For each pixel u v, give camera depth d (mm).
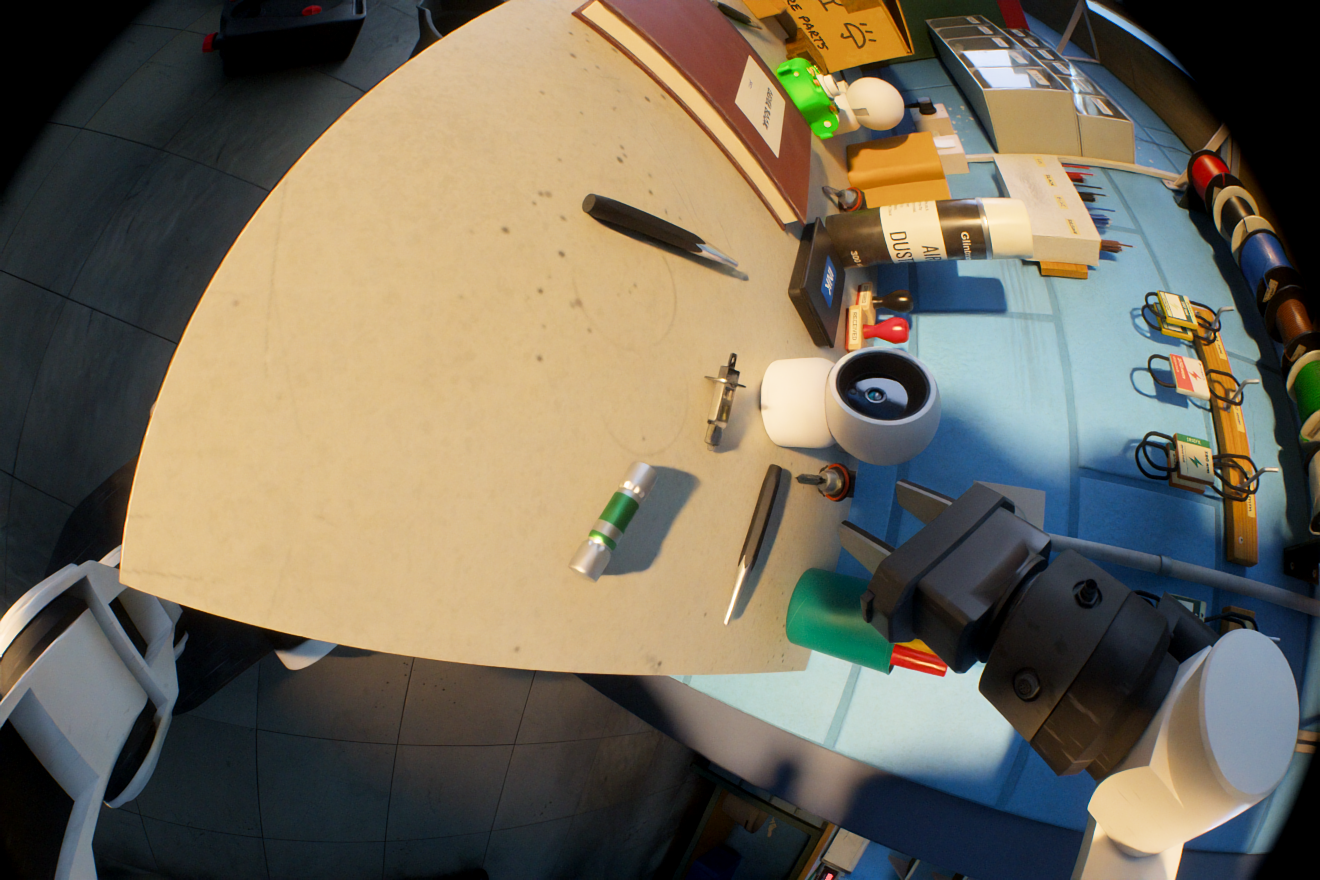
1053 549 239
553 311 140
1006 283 308
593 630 179
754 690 432
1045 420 271
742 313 222
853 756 334
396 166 85
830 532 373
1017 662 117
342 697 812
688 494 210
